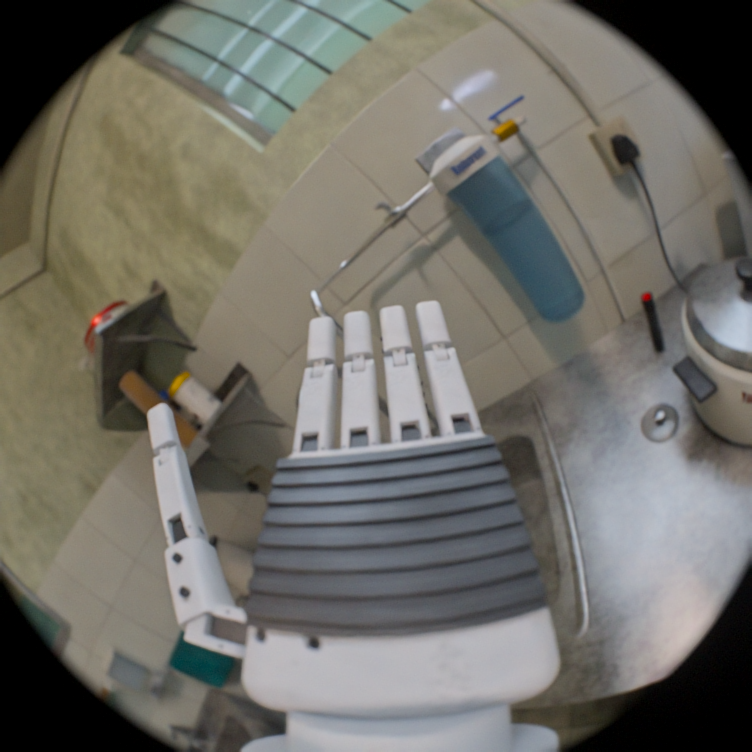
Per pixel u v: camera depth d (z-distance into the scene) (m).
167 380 0.836
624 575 0.197
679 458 0.225
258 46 0.310
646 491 0.245
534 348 0.532
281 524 0.073
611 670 0.115
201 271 0.576
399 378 0.127
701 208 0.243
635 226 0.336
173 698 0.343
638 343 0.390
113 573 0.506
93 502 0.579
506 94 0.277
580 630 0.186
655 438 0.272
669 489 0.216
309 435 0.117
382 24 0.271
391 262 0.497
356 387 0.127
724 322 0.143
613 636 0.149
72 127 0.311
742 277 0.109
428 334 0.141
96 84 0.239
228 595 0.068
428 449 0.087
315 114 0.357
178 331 0.690
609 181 0.309
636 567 0.191
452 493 0.074
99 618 0.372
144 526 0.682
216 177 0.442
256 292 0.580
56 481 0.501
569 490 0.349
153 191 0.464
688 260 0.319
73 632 0.266
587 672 0.135
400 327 0.146
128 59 0.219
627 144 0.224
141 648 0.408
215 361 0.725
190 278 0.591
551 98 0.257
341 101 0.338
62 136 0.310
